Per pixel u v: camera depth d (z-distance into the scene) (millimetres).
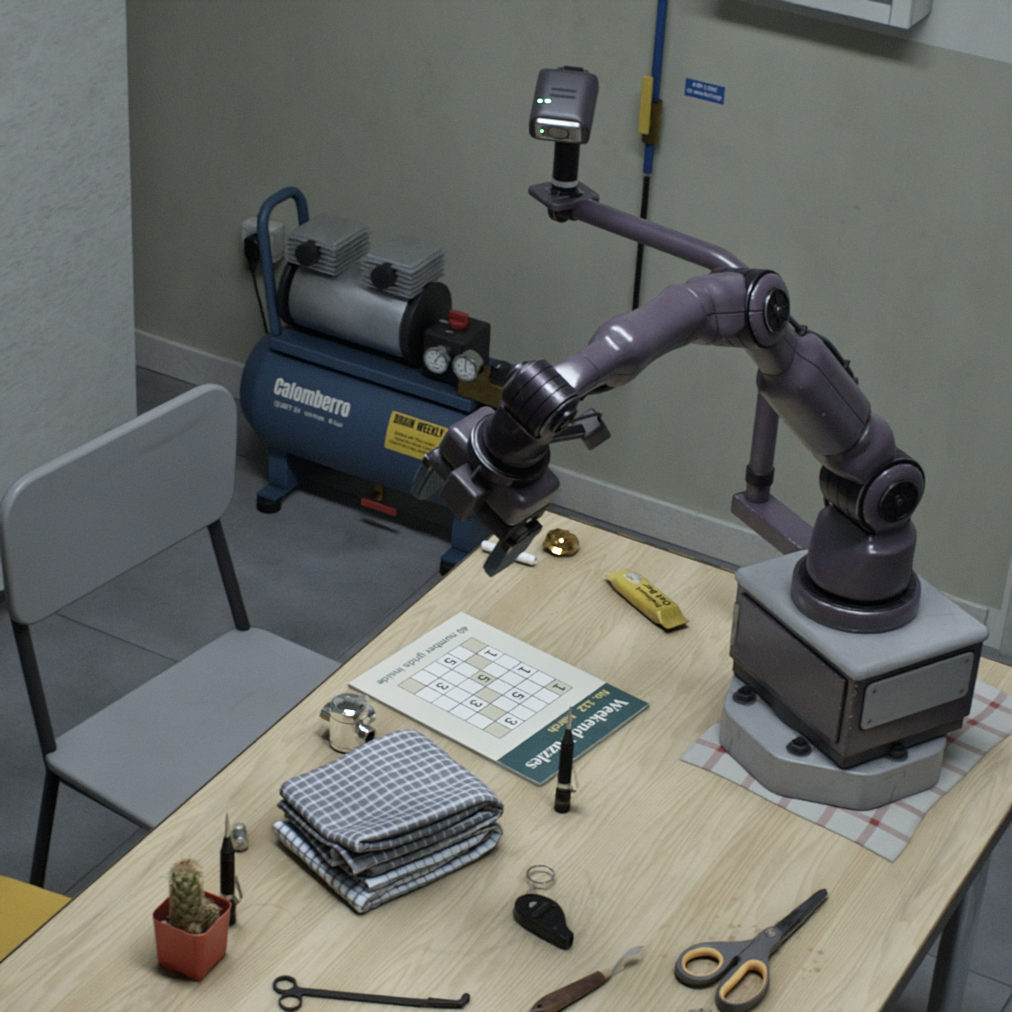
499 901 2287
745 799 2445
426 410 4046
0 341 3681
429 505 4341
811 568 2416
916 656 2377
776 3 3740
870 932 2278
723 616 2735
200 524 3045
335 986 2174
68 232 3752
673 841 2380
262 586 4082
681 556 2843
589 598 2752
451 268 4268
